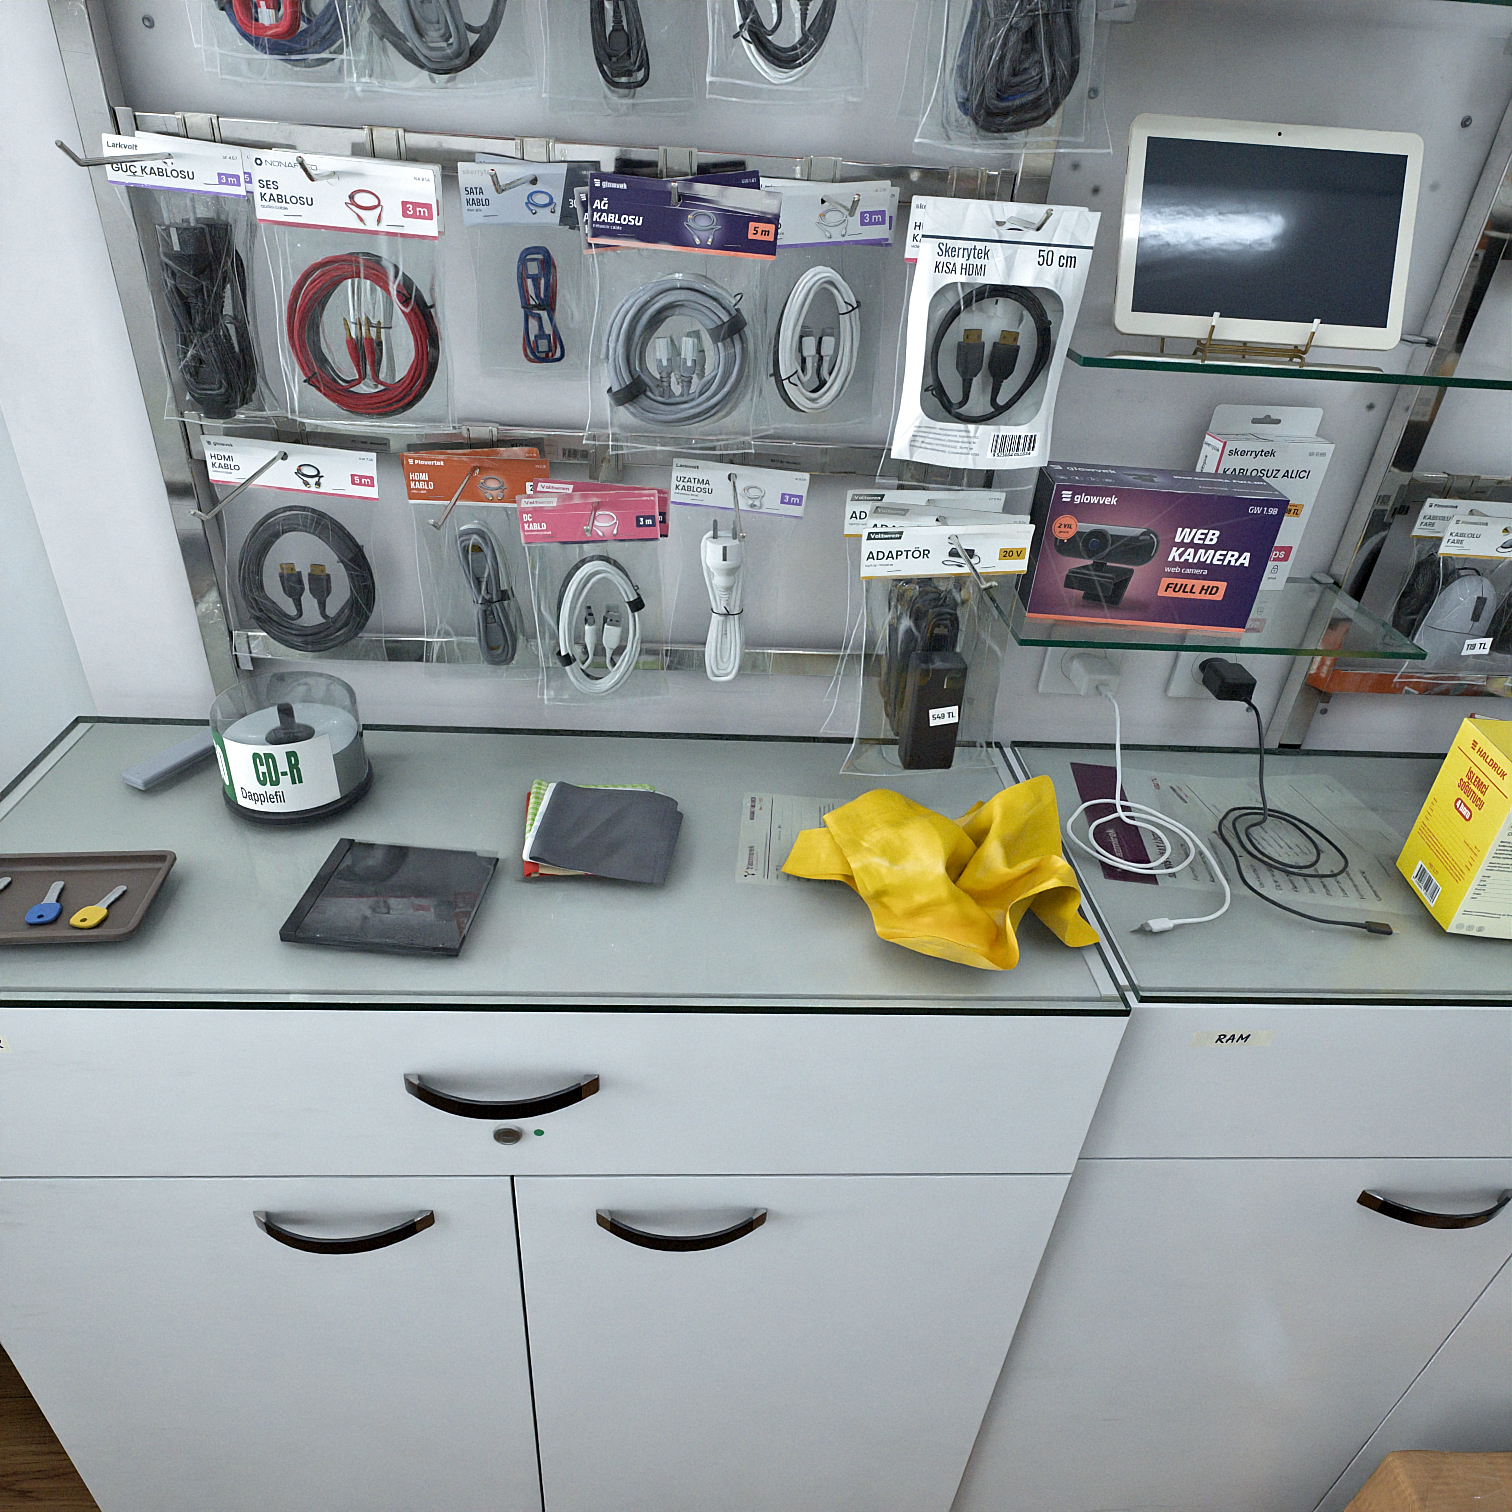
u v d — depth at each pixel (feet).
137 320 2.908
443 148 2.745
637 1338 3.382
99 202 2.751
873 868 2.675
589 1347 3.397
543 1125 2.796
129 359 3.053
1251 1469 4.194
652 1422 3.680
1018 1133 2.912
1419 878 3.127
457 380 3.129
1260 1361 3.734
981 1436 3.935
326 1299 3.180
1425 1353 3.760
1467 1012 2.791
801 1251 3.166
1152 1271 3.388
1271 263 2.764
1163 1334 3.602
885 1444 3.850
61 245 2.886
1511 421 3.354
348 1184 2.890
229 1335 3.260
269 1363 3.356
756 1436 3.770
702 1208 3.027
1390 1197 3.230
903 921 2.813
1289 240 2.758
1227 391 3.258
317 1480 3.788
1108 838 3.346
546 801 3.181
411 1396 3.507
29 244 2.881
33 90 2.694
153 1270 3.059
